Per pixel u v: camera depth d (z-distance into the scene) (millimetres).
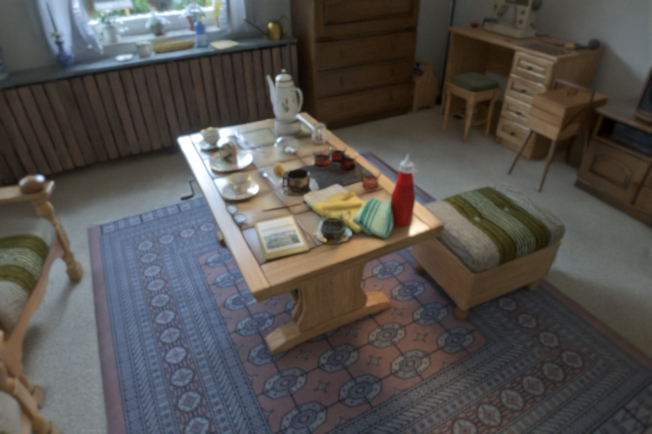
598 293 1912
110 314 1846
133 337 1741
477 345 1684
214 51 2850
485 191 1889
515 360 1620
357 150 3165
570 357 1622
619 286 1945
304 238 1391
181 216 2471
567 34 2919
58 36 2453
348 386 1546
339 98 3318
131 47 2846
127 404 1489
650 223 2310
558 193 2633
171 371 1605
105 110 2984
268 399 1506
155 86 2805
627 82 2640
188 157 1890
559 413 1432
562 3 2882
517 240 1612
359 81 3316
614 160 2392
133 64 2658
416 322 1791
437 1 3768
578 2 2776
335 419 1440
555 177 2800
